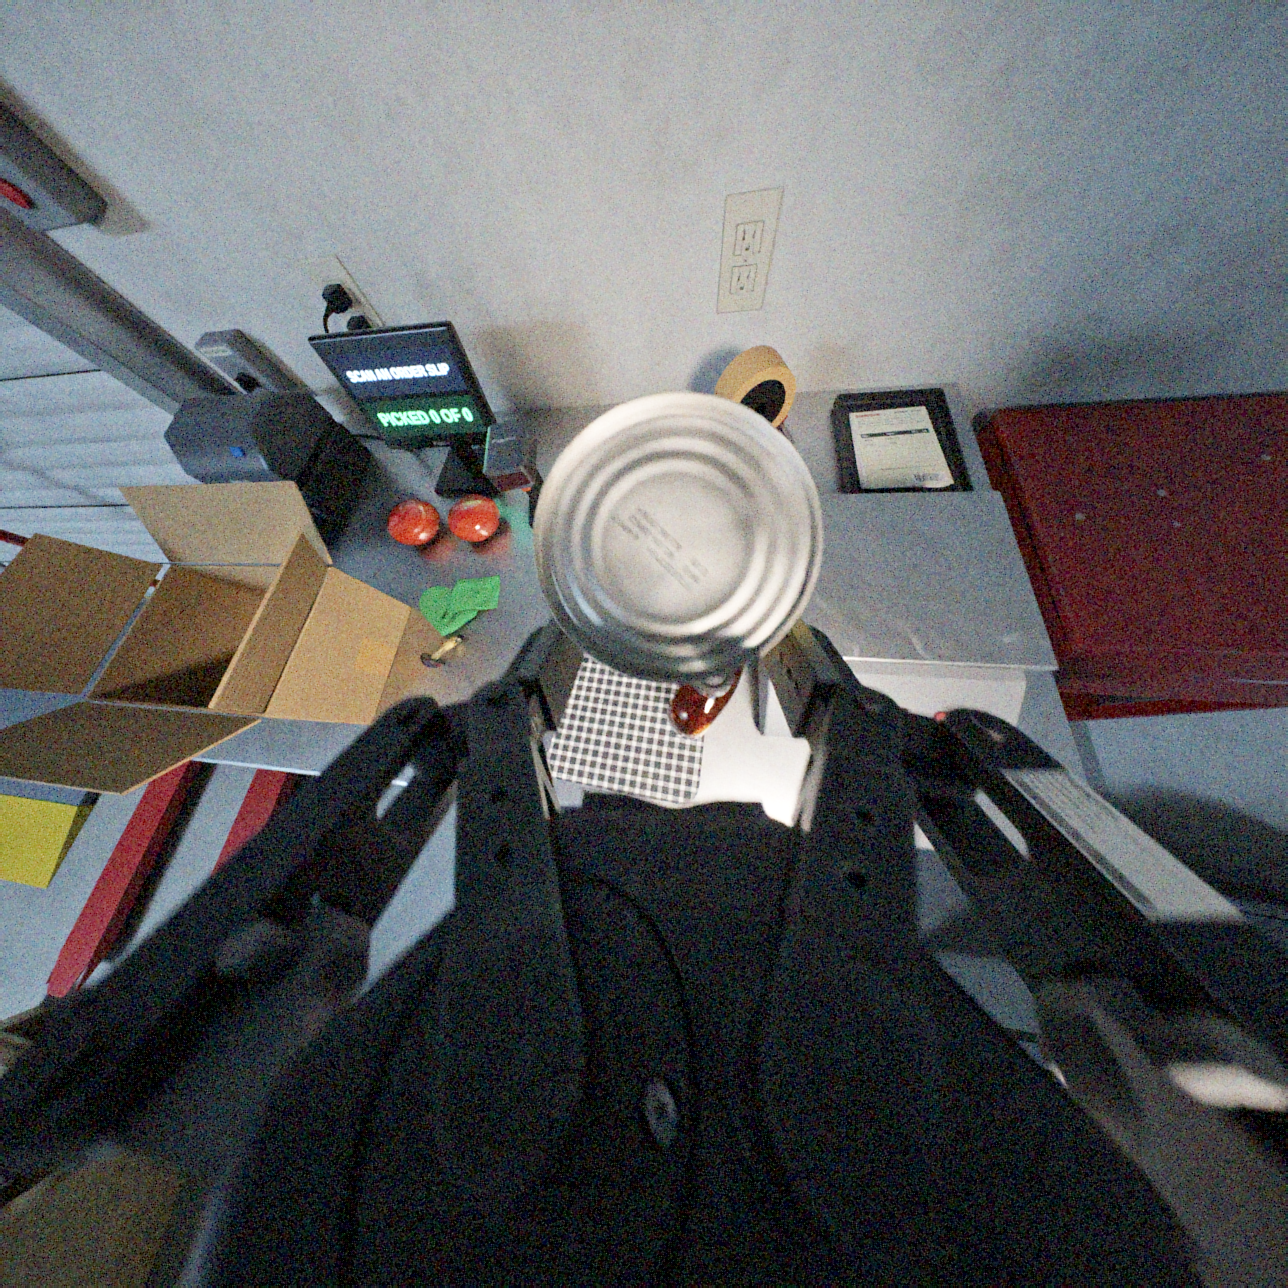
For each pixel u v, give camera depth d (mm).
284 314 555
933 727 65
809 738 79
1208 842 793
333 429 611
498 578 535
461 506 527
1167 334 482
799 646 84
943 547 346
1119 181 363
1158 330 478
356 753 62
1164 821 866
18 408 723
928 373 555
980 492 362
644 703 437
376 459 675
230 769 1468
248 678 313
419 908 1191
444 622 506
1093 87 316
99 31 332
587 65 327
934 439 514
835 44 307
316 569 383
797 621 94
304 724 492
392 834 61
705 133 357
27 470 934
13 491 1041
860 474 512
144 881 1347
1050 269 430
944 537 350
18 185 400
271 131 380
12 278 480
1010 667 301
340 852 52
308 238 463
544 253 457
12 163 384
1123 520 470
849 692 68
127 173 420
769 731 376
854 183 380
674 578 85
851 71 318
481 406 479
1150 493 479
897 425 532
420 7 307
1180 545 449
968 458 504
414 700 73
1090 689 620
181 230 467
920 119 339
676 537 84
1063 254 417
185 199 438
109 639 411
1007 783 50
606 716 438
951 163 362
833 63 316
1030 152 351
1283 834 695
